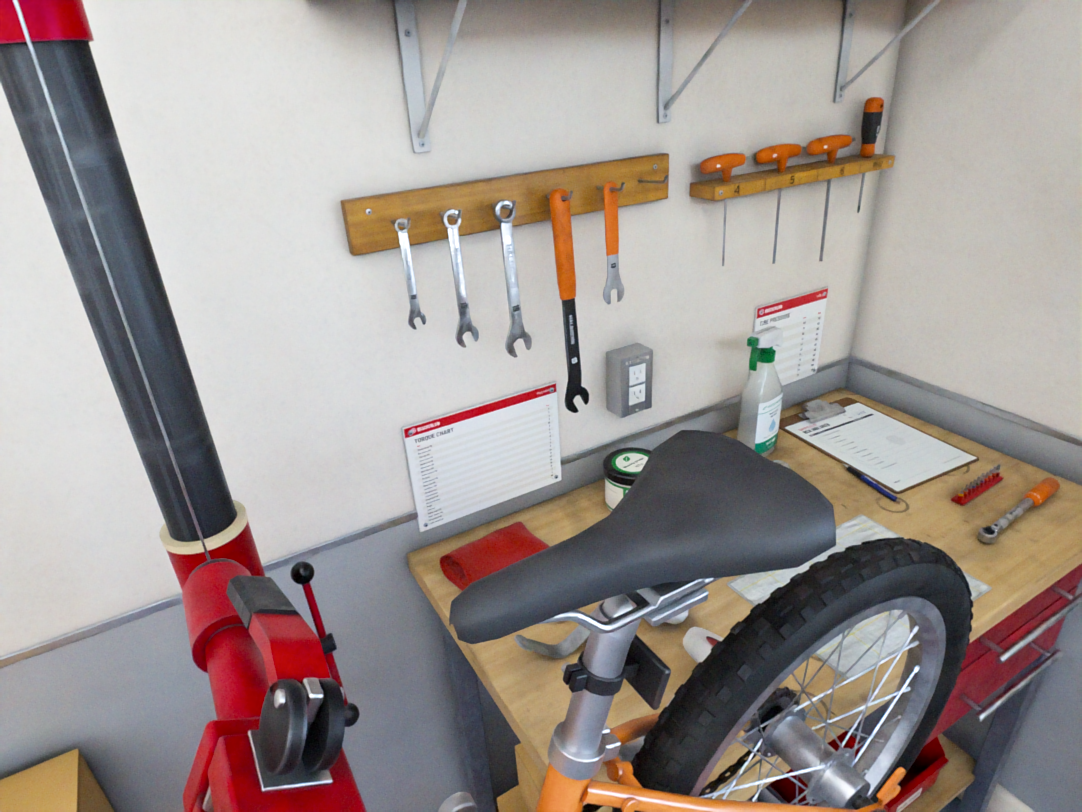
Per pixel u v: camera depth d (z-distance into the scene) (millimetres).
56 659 922
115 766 1029
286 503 1008
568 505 1242
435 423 1080
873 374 1534
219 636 503
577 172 1019
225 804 361
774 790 1481
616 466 1192
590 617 369
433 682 1300
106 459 860
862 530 1127
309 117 829
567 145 1016
